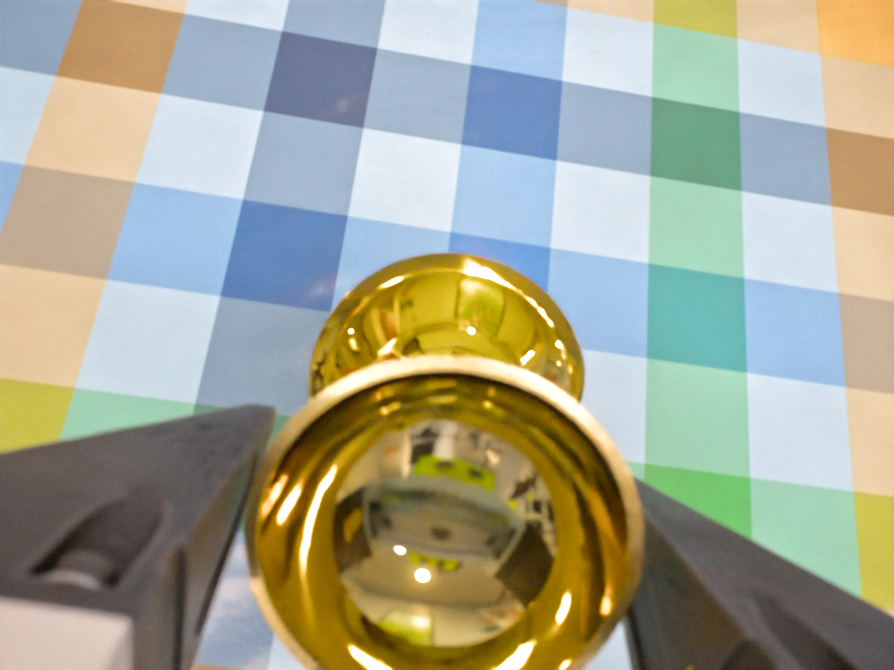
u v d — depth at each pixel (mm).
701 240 297
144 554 64
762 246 300
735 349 283
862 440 278
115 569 62
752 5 343
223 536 89
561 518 108
